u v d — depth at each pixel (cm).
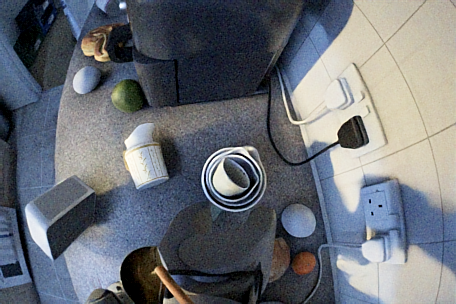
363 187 31.7
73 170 35.2
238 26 26.0
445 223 15.4
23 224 83.3
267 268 16.8
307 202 44.6
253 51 32.3
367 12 23.9
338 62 34.4
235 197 36.3
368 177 31.4
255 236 14.9
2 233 48.4
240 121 47.2
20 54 96.8
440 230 16.0
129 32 32.4
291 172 46.0
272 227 16.5
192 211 18.9
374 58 25.9
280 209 42.9
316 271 39.8
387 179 27.1
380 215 27.2
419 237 19.8
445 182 16.2
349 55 31.1
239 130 46.5
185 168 41.4
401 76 21.8
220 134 45.2
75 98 39.9
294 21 27.9
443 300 10.4
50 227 18.6
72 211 24.5
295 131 49.5
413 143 21.7
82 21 92.4
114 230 34.1
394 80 23.3
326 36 35.5
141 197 37.6
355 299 32.0
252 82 42.4
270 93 50.7
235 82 40.8
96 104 40.9
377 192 28.0
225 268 11.6
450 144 15.4
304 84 46.8
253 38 29.2
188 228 15.7
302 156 47.9
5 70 64.0
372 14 23.1
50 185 102.5
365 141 28.8
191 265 11.5
